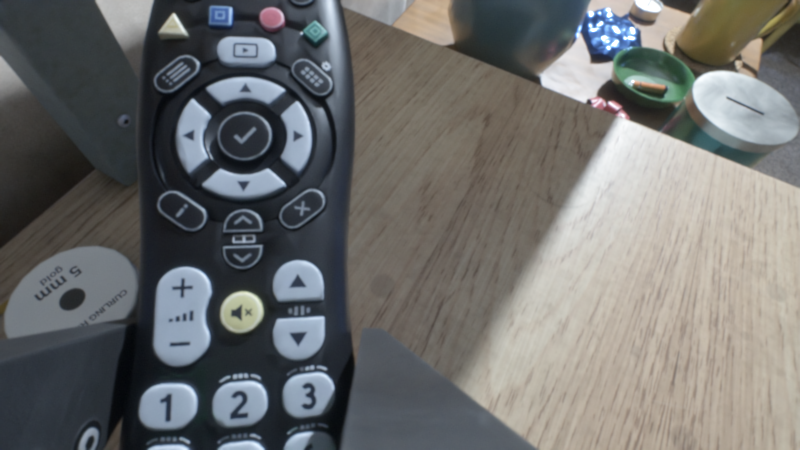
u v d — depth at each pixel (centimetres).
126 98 23.1
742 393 22.0
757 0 47.7
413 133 29.7
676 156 30.1
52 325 20.6
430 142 29.4
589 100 49.1
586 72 54.3
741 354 23.0
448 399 5.8
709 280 25.2
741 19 49.8
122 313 21.1
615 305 24.1
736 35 51.3
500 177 28.2
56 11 18.3
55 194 27.8
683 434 20.8
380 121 30.1
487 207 26.9
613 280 24.9
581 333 23.1
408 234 25.6
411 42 34.8
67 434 8.1
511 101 32.0
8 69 25.5
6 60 19.5
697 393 21.9
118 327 9.5
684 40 55.6
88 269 22.2
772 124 36.6
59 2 18.2
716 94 38.2
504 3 41.4
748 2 48.2
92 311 21.1
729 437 20.9
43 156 26.3
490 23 43.4
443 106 31.3
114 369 9.4
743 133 35.9
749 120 36.7
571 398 21.4
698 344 23.2
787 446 20.8
